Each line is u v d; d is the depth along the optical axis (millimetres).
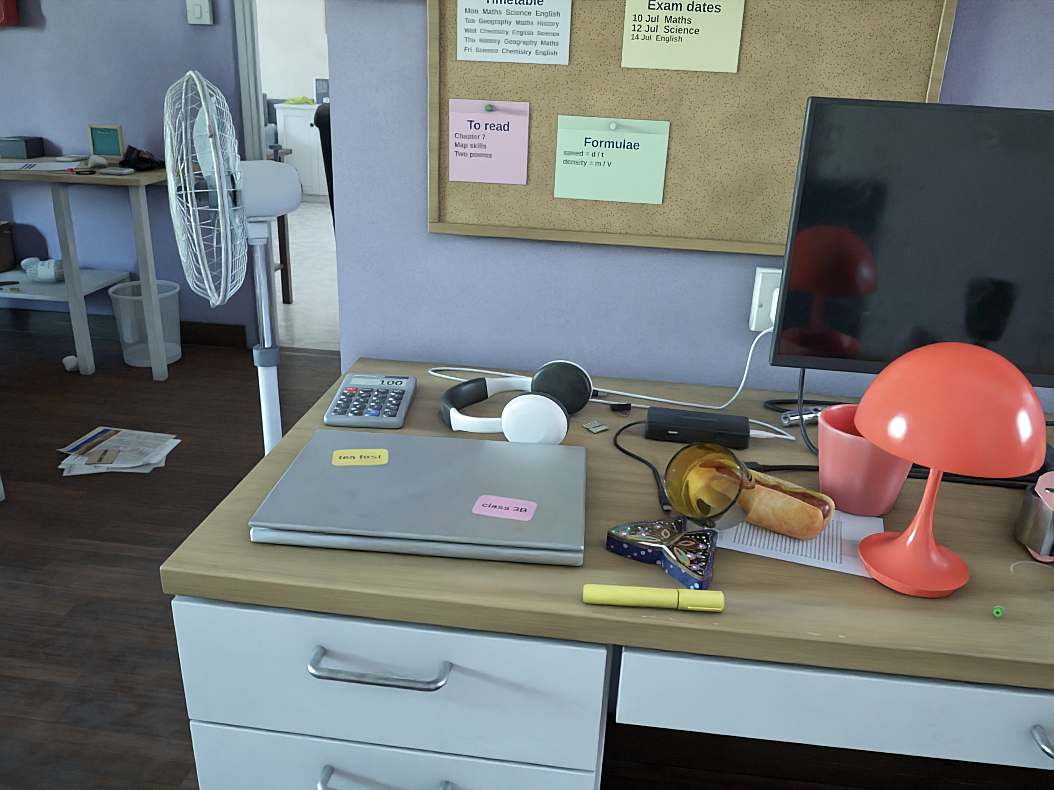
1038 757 736
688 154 1145
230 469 2543
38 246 3508
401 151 1204
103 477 2462
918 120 932
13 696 1625
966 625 740
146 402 2986
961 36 1064
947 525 904
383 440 983
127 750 1515
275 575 770
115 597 1934
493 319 1279
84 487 2402
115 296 3194
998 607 751
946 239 974
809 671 734
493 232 1212
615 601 742
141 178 2894
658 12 1084
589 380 1119
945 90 1089
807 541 861
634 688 761
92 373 3224
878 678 728
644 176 1161
